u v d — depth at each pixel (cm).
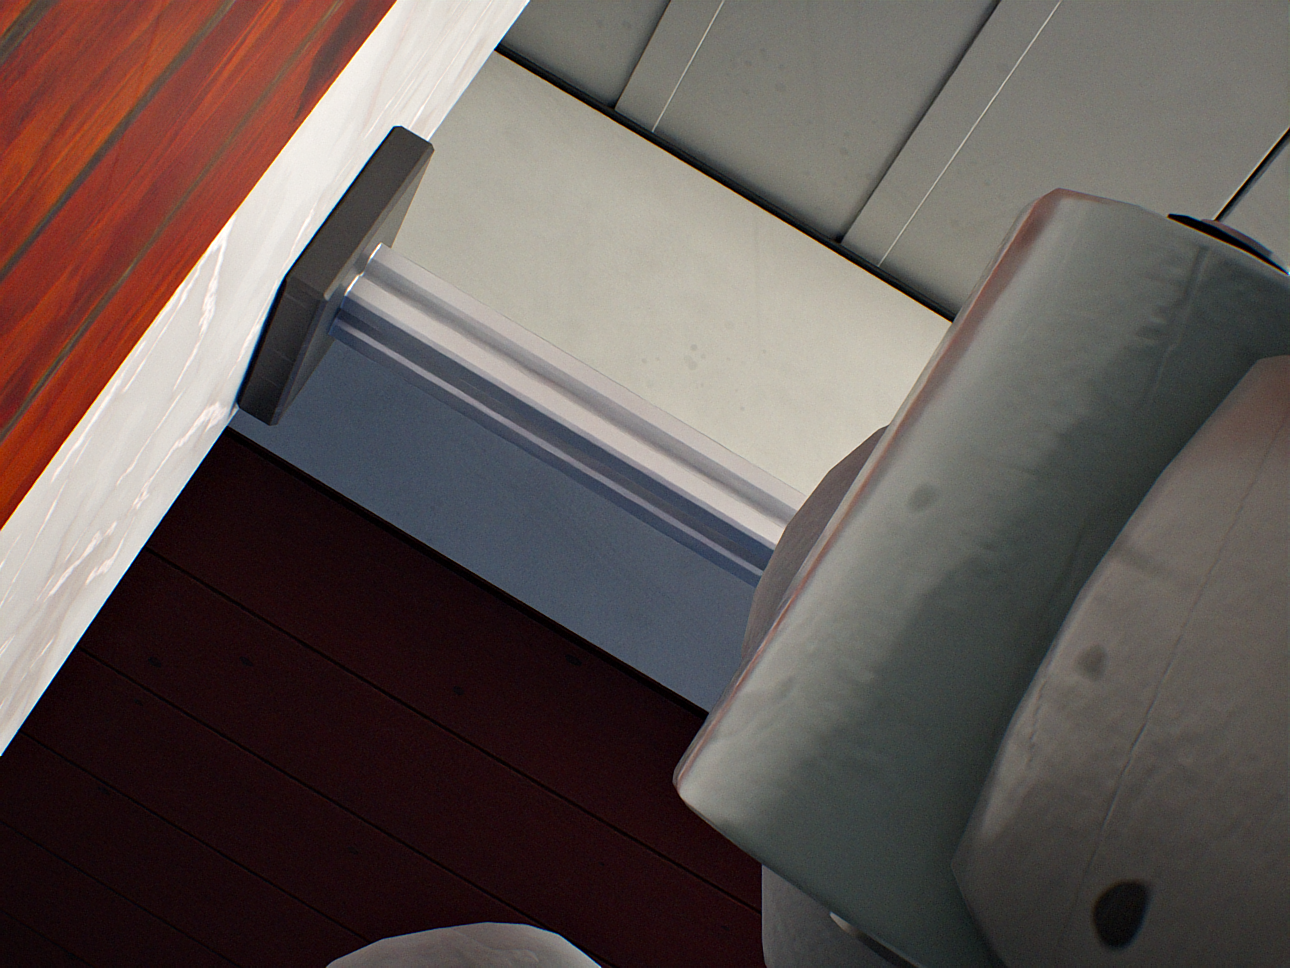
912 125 126.2
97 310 46.1
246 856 173.0
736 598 126.5
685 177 132.8
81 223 41.1
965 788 5.2
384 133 69.2
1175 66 117.0
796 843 5.3
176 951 189.1
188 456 68.4
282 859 171.1
